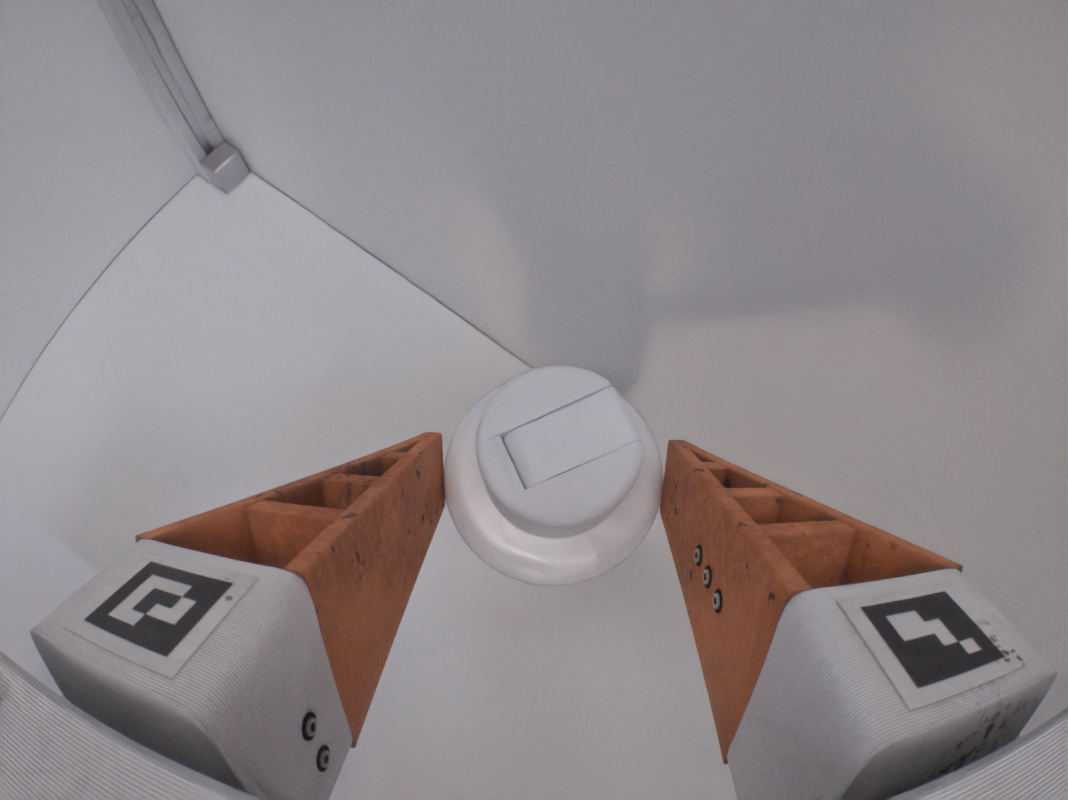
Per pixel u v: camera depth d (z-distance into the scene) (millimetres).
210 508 250
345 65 153
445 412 271
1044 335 63
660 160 110
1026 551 100
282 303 296
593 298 182
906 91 56
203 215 328
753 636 53
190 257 314
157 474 256
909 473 127
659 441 243
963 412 95
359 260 307
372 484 78
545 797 199
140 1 178
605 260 158
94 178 258
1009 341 72
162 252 317
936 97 52
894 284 88
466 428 115
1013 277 62
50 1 129
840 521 63
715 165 100
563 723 214
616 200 132
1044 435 75
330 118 194
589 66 98
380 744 208
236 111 259
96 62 197
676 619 232
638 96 98
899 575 52
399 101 154
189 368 281
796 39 63
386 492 76
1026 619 117
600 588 239
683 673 222
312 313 293
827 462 156
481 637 230
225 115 278
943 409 100
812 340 121
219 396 274
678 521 97
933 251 75
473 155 156
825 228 92
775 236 104
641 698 218
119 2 165
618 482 87
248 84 214
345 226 300
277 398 274
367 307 294
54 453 258
